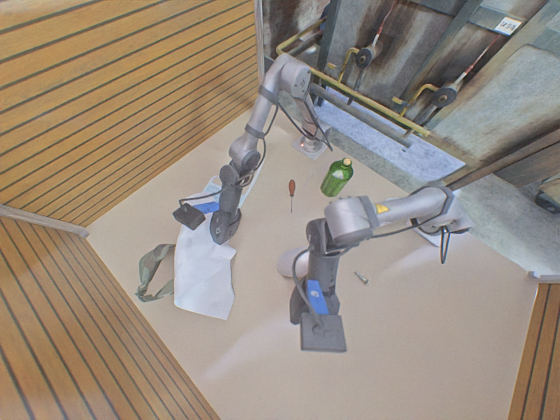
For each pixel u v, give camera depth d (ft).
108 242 2.128
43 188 1.656
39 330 1.083
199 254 1.901
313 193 2.479
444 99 3.393
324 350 0.880
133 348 1.467
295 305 1.365
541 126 3.282
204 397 1.623
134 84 1.690
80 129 1.597
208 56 2.042
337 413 1.607
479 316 1.950
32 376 0.910
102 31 1.350
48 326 1.135
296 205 2.399
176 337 1.787
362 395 1.661
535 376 1.665
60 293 1.365
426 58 3.540
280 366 1.724
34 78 1.251
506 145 3.760
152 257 1.744
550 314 1.856
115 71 1.537
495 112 3.539
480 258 2.200
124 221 2.235
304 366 1.730
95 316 1.435
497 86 3.299
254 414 1.587
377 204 1.023
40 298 1.230
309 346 0.870
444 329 1.891
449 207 1.115
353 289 2.014
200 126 2.551
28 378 0.894
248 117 3.009
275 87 1.362
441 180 5.598
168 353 1.707
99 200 2.114
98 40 1.362
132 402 1.156
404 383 1.705
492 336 1.881
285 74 1.320
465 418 1.623
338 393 1.661
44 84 1.298
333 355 1.771
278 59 1.318
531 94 3.113
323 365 1.738
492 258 2.205
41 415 0.834
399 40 3.737
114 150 1.907
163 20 1.569
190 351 1.747
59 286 1.404
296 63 1.294
